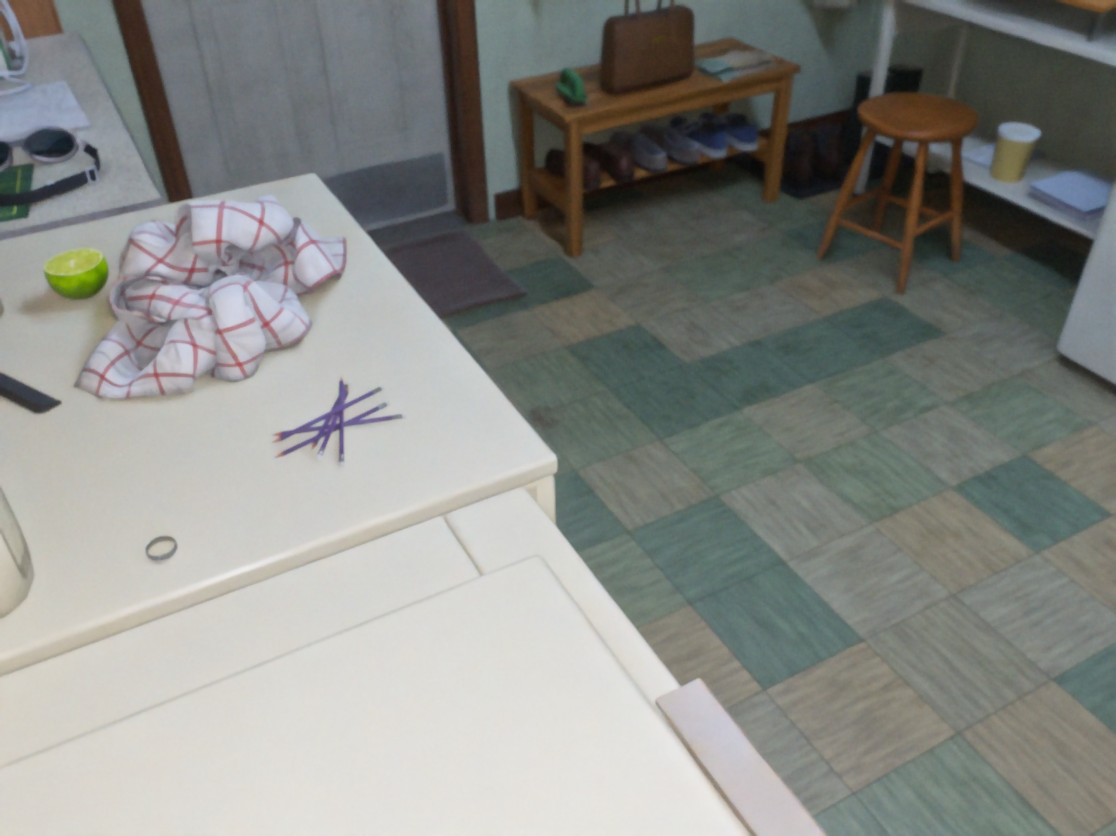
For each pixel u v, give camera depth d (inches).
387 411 34.27
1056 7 105.05
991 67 125.25
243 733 22.98
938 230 122.17
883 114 104.84
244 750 22.61
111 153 53.89
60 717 24.38
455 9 110.40
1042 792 61.17
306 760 22.36
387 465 31.92
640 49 109.65
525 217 127.22
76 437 33.48
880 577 75.89
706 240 121.40
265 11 104.85
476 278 114.55
